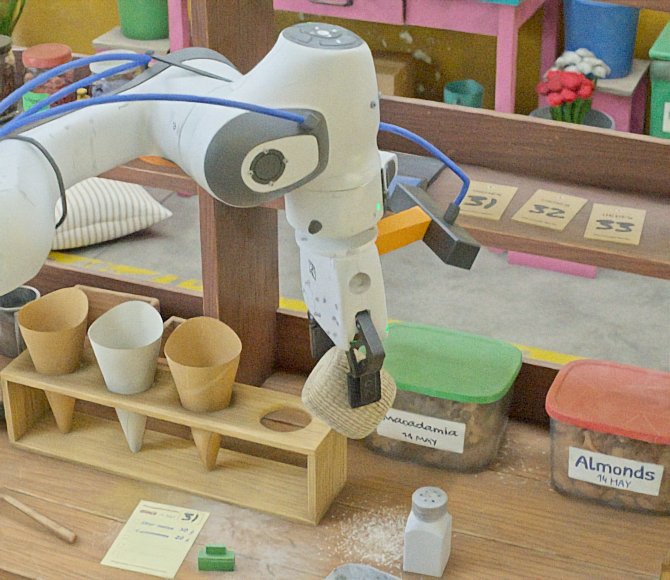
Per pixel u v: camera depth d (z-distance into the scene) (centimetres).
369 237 131.7
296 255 424.0
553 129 172.9
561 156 174.0
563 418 171.7
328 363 140.3
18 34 528.3
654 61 396.3
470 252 132.6
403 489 179.9
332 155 124.1
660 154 168.7
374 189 128.0
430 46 466.3
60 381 181.1
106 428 190.6
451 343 186.6
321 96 120.8
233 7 171.1
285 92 119.7
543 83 393.3
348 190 126.1
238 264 186.5
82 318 184.6
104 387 179.9
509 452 186.7
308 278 136.6
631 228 163.3
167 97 113.2
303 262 137.1
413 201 138.0
